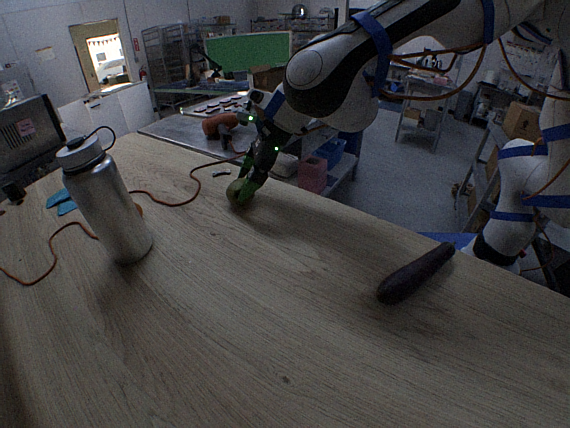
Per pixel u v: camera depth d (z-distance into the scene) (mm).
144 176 648
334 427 215
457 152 2897
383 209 1916
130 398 226
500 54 3259
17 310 292
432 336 292
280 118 388
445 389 233
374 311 332
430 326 305
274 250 431
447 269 383
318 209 519
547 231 1643
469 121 4271
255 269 398
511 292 329
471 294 338
